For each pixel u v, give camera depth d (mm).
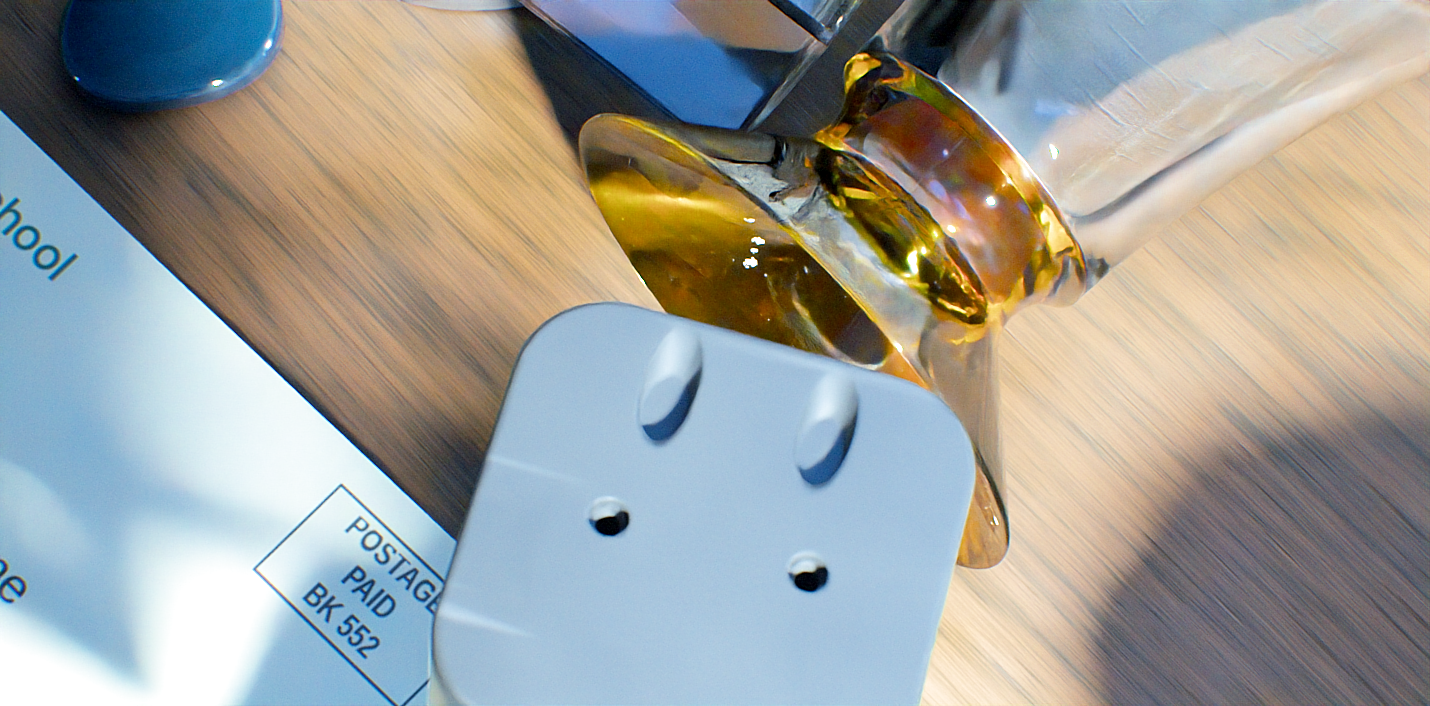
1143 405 640
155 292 653
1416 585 623
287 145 669
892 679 340
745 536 345
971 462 351
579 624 340
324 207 664
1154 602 625
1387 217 651
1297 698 617
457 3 675
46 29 682
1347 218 652
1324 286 647
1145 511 632
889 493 349
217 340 649
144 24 672
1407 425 635
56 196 662
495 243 659
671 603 342
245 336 655
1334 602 623
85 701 623
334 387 650
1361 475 632
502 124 669
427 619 625
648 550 344
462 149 667
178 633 627
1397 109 660
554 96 670
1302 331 643
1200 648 621
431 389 648
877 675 340
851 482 349
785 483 348
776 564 344
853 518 347
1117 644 622
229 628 627
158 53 670
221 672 624
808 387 353
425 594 627
